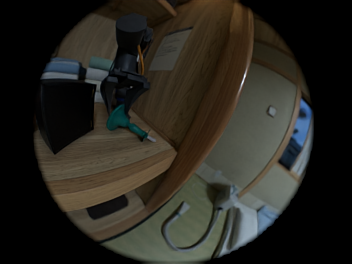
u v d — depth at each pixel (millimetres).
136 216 385
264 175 528
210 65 204
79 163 85
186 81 262
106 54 396
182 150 253
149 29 118
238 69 140
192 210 580
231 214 475
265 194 437
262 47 395
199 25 194
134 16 53
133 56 133
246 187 657
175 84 292
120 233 185
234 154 832
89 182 73
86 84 108
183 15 229
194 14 189
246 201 602
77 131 118
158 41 362
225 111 173
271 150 524
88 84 114
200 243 202
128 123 231
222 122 179
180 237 282
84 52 245
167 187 302
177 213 495
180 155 258
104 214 260
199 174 1126
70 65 138
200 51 217
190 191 825
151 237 244
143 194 515
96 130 190
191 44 234
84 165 90
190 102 257
